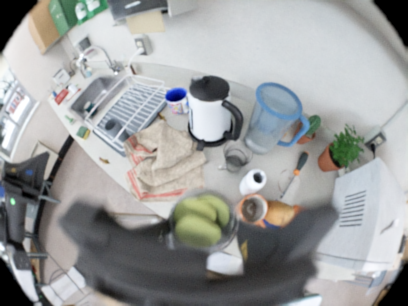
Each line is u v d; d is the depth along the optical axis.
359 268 0.108
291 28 0.252
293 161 0.501
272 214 0.368
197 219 0.119
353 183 0.315
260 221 0.351
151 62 0.687
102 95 0.982
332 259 0.235
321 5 0.119
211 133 0.474
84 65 0.997
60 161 1.531
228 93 0.367
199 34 0.428
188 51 0.530
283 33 0.284
